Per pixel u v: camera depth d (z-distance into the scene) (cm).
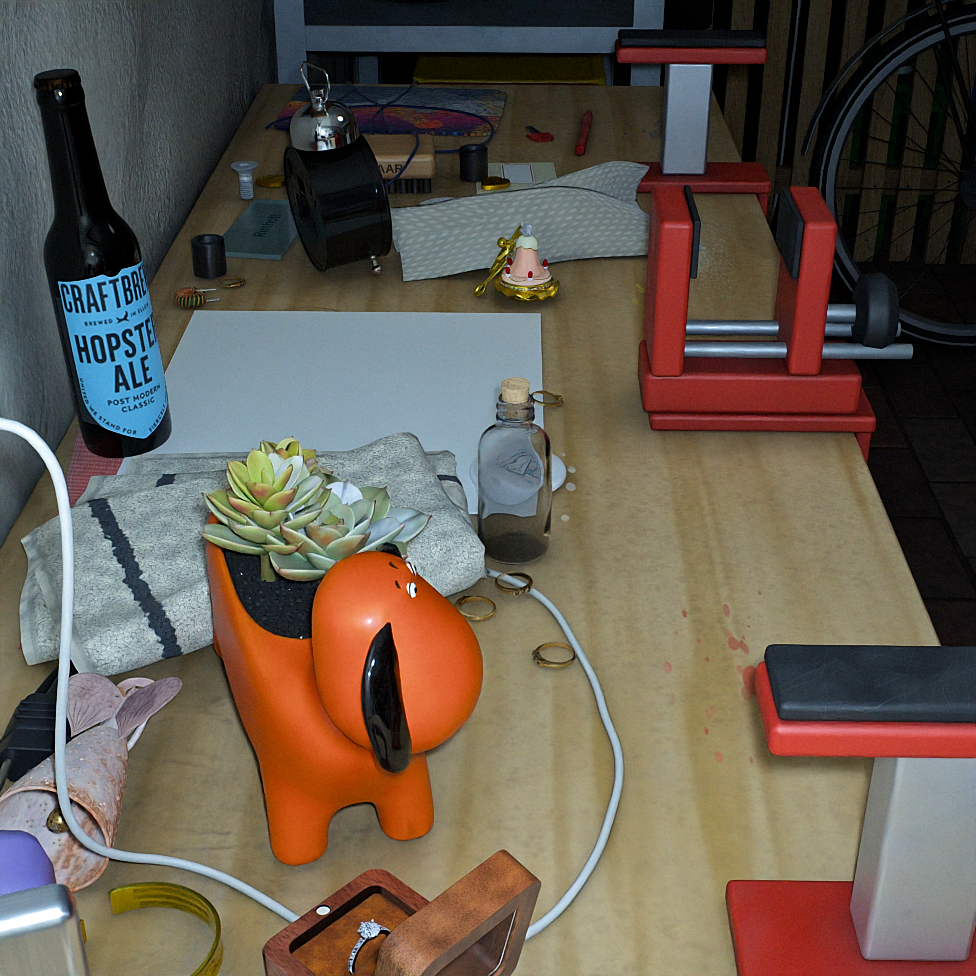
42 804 62.8
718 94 489.6
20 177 87.3
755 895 58.6
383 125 151.8
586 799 65.2
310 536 61.3
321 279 117.0
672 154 134.4
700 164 134.8
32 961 37.5
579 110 157.9
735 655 74.3
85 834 57.6
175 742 68.4
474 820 64.0
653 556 82.2
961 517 257.1
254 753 67.8
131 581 75.1
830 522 85.4
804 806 64.8
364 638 52.9
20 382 87.8
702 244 123.7
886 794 52.2
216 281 116.6
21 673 72.9
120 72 109.1
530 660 73.9
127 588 74.7
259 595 62.9
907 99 346.5
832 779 66.3
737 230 126.6
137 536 78.2
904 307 336.4
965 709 49.2
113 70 107.1
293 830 60.3
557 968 56.9
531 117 155.6
